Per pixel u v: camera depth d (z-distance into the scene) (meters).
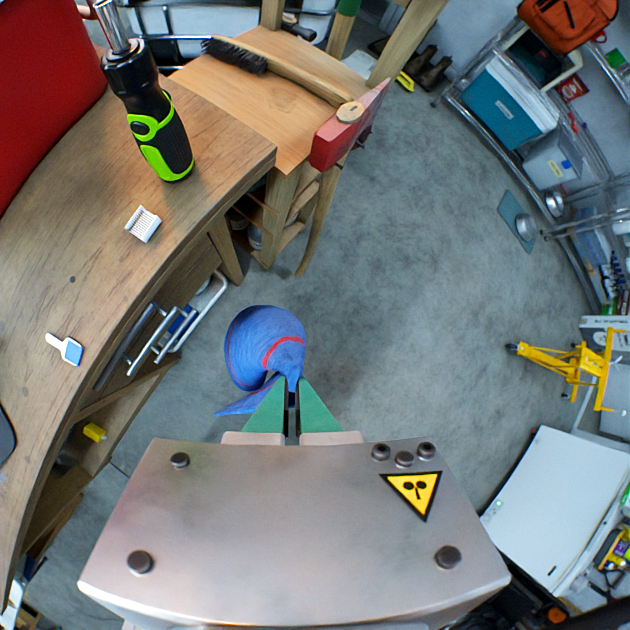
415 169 1.254
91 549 0.939
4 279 0.181
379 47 1.179
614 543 0.523
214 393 1.090
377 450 0.076
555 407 1.513
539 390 1.458
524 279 1.407
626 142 0.671
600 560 0.538
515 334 1.390
